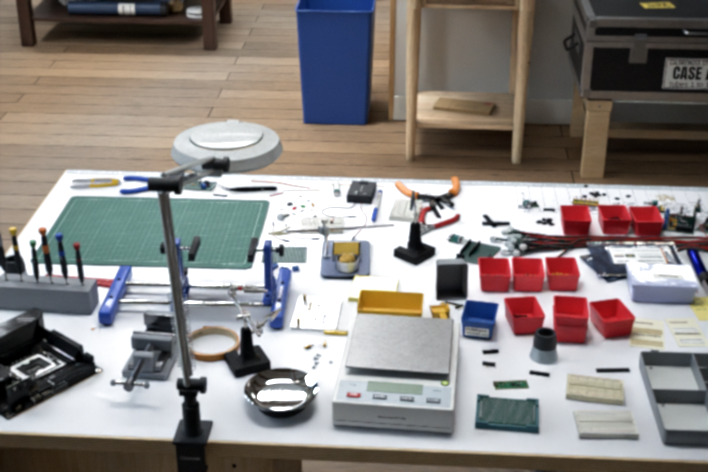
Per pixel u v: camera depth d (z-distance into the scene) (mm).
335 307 1915
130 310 1917
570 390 1693
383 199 2304
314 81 4626
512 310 1897
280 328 1865
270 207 2271
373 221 2211
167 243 1411
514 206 2275
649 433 1616
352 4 4803
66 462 1785
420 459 1588
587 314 1814
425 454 1583
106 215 2232
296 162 4368
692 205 2279
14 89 5094
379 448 1586
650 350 1807
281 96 5014
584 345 1820
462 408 1669
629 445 1591
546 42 4575
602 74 4050
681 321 1884
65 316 1900
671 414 1653
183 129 4669
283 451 1597
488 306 1878
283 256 2084
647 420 1643
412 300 1909
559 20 4531
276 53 5549
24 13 5567
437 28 4579
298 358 1787
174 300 1466
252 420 1643
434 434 1614
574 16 4332
